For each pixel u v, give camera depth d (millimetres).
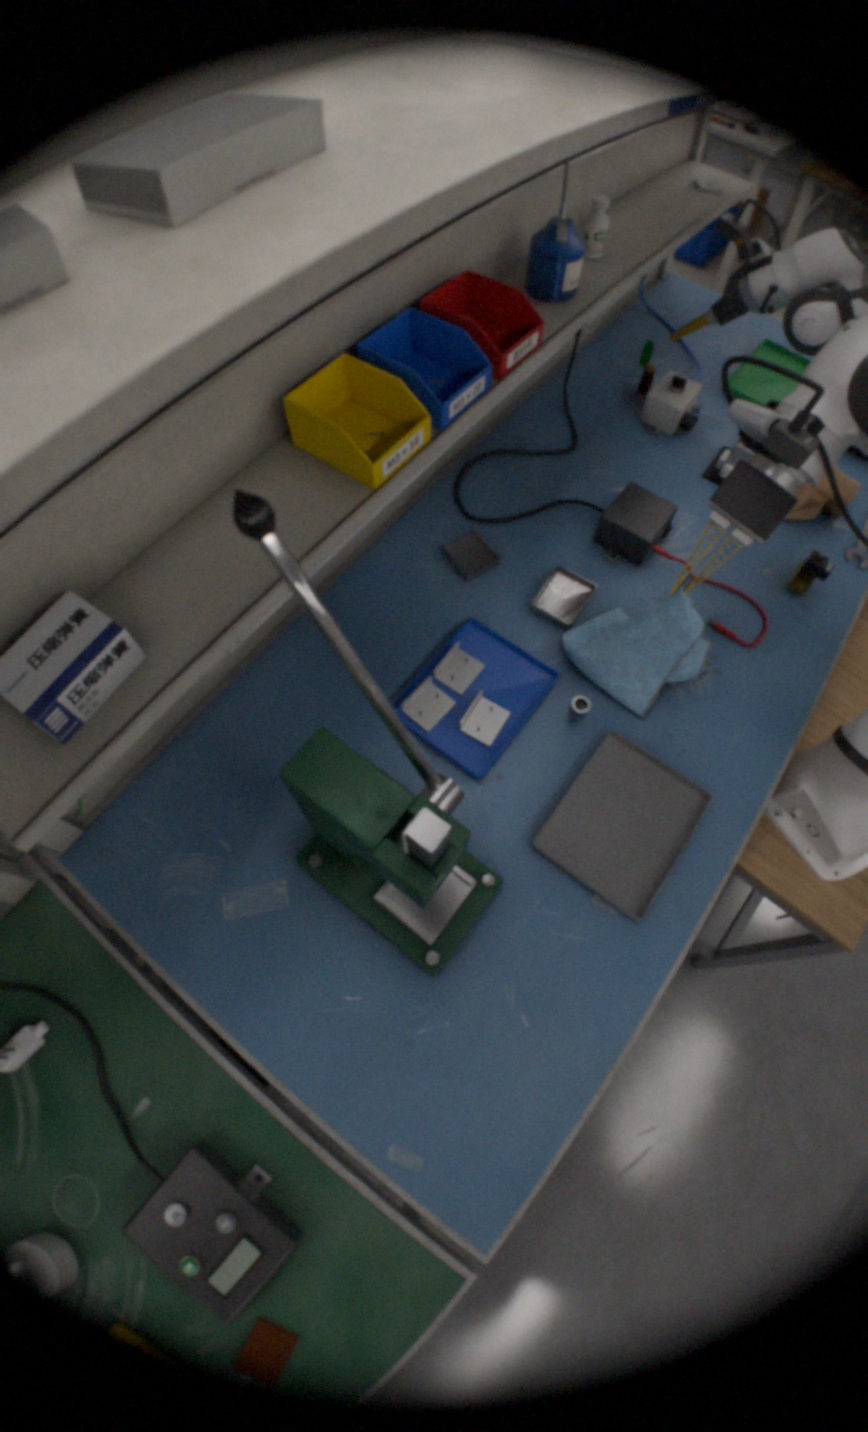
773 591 928
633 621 761
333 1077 652
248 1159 615
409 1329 541
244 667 877
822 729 1032
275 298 249
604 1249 1175
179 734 830
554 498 1009
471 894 708
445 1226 588
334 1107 639
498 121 332
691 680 861
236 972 700
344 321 649
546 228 732
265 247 257
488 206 719
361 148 310
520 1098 641
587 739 823
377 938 716
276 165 292
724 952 1277
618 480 1027
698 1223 1189
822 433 573
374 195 279
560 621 889
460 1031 672
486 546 946
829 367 556
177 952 709
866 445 549
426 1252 576
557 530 979
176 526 626
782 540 973
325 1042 668
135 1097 639
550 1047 664
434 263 705
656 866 746
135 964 716
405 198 277
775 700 846
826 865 920
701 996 1401
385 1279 564
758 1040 1353
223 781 801
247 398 606
